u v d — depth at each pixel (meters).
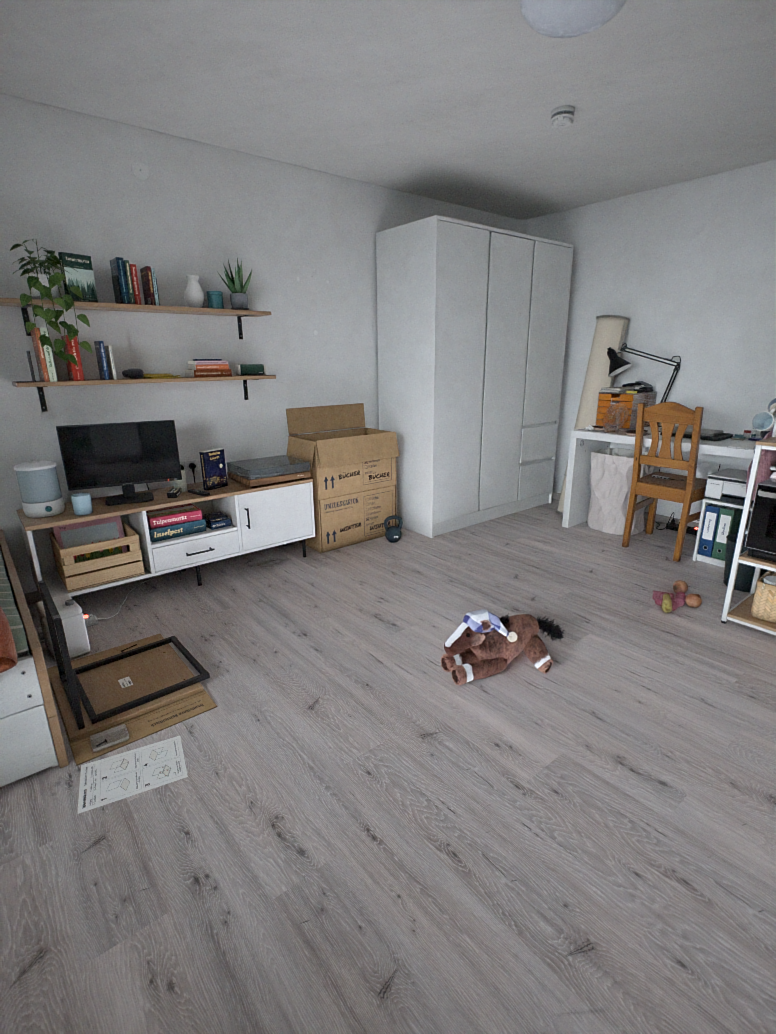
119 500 2.736
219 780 1.607
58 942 1.164
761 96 2.352
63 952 1.144
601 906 1.232
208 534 2.913
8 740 1.545
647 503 3.634
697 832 1.421
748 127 2.672
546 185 3.558
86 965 1.119
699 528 3.240
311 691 2.033
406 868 1.326
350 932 1.180
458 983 1.082
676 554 3.275
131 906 1.239
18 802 1.532
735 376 3.488
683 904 1.235
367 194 3.503
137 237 2.725
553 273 3.929
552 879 1.296
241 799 1.537
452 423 3.610
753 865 1.328
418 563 3.286
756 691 2.014
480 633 2.054
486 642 2.096
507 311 3.705
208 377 2.911
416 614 2.635
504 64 2.080
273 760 1.686
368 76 2.162
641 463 3.353
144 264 2.773
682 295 3.639
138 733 1.803
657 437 3.230
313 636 2.434
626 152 2.990
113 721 1.837
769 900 1.242
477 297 3.491
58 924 1.201
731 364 3.492
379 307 3.691
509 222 4.391
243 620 2.587
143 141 2.648
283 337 3.356
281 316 3.316
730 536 2.950
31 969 1.112
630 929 1.182
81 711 1.784
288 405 3.486
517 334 3.828
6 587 1.766
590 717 1.876
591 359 3.981
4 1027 1.016
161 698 1.959
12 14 1.758
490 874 1.310
